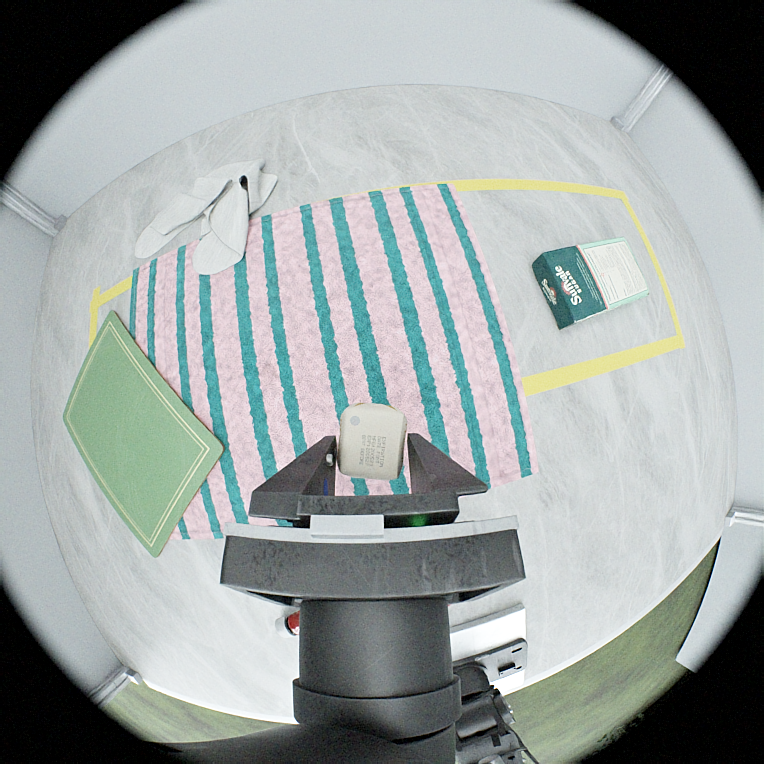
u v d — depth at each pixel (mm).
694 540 306
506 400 326
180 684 266
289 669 287
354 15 201
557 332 339
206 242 338
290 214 346
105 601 282
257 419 320
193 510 307
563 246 352
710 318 353
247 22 162
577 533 313
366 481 315
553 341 337
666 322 346
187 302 333
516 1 124
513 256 348
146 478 303
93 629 252
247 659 286
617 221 363
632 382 334
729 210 212
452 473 118
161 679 264
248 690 276
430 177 359
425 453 148
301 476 119
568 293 303
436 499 95
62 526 294
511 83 367
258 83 315
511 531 89
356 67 331
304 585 79
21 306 281
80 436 308
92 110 157
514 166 366
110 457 305
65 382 322
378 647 68
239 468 314
